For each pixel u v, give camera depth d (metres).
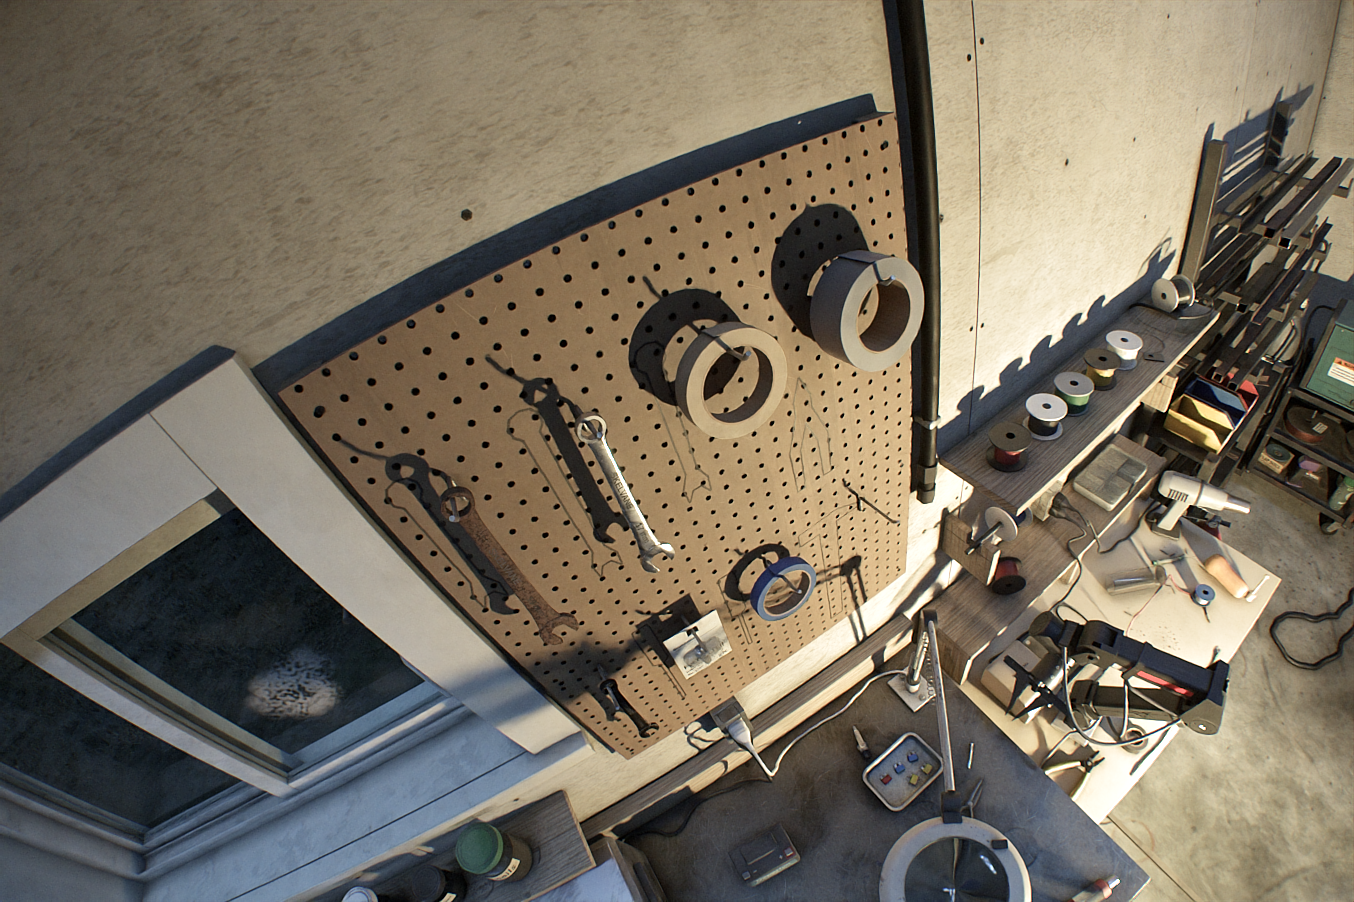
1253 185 1.044
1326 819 1.023
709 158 0.456
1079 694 0.945
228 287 0.328
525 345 0.440
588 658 0.678
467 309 0.403
